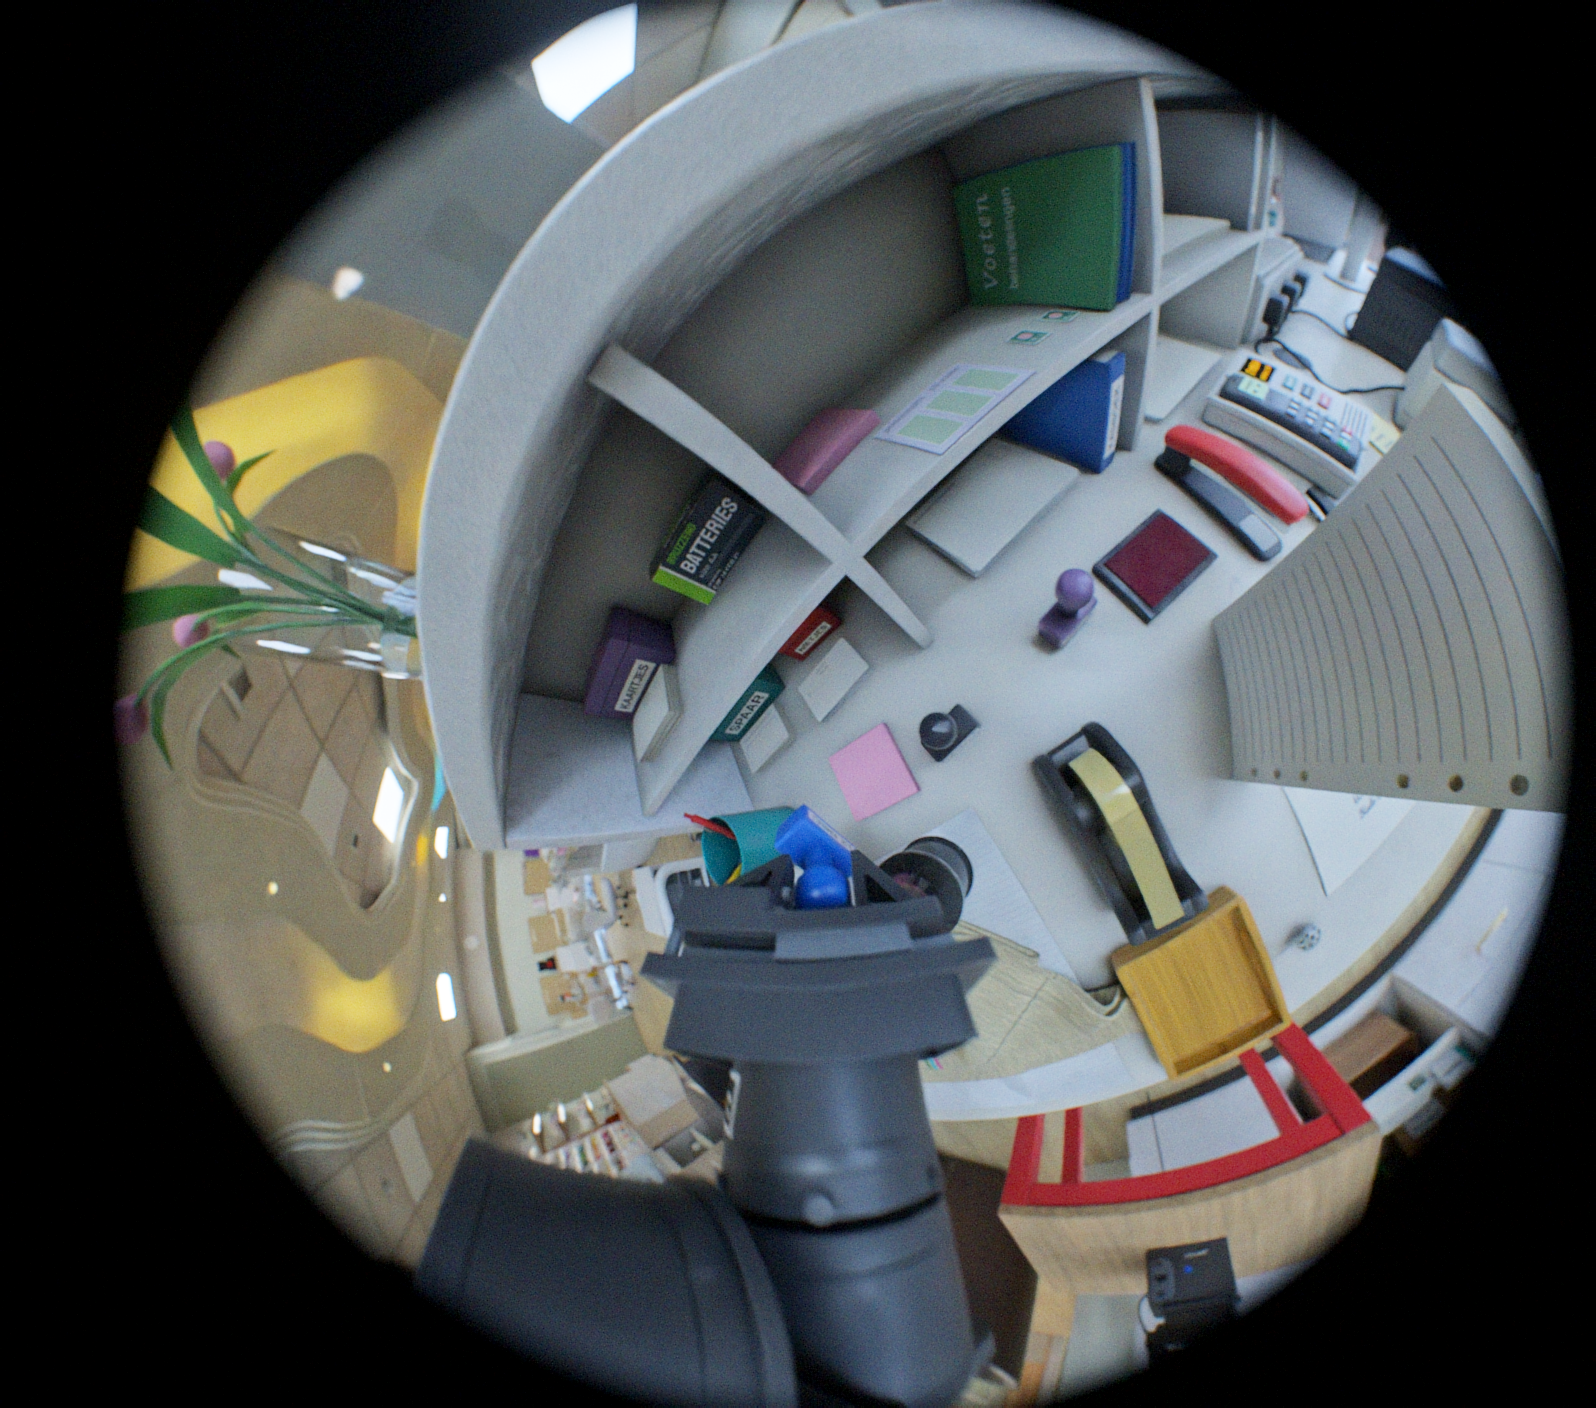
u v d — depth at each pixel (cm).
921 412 13.0
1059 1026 12.4
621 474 14.9
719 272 5.7
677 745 22.0
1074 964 15.0
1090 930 15.2
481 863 278.0
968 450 12.1
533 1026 188.6
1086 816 13.9
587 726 26.4
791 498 10.8
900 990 5.5
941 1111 15.4
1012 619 23.2
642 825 24.8
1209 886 10.6
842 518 15.2
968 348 11.7
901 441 13.5
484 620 6.0
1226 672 12.1
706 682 20.5
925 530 27.8
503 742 13.3
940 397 12.4
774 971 5.9
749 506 18.3
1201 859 11.5
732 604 20.2
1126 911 11.7
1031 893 18.6
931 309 12.5
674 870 47.4
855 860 12.4
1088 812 13.9
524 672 20.6
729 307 9.1
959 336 12.3
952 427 11.7
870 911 7.6
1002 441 23.5
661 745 23.6
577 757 23.5
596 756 25.3
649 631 23.6
